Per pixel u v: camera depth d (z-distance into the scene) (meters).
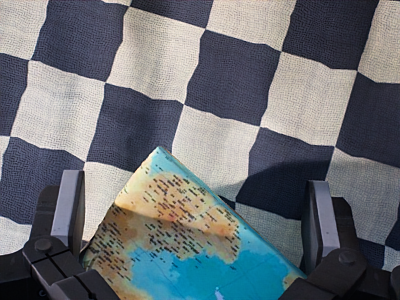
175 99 0.346
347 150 0.348
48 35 0.344
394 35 0.346
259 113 0.347
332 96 0.347
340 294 0.284
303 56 0.346
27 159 0.346
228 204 0.349
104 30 0.344
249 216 0.349
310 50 0.346
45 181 0.347
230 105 0.347
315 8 0.345
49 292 0.282
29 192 0.347
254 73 0.346
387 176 0.349
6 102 0.346
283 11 0.345
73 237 0.304
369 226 0.350
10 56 0.345
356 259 0.298
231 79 0.346
